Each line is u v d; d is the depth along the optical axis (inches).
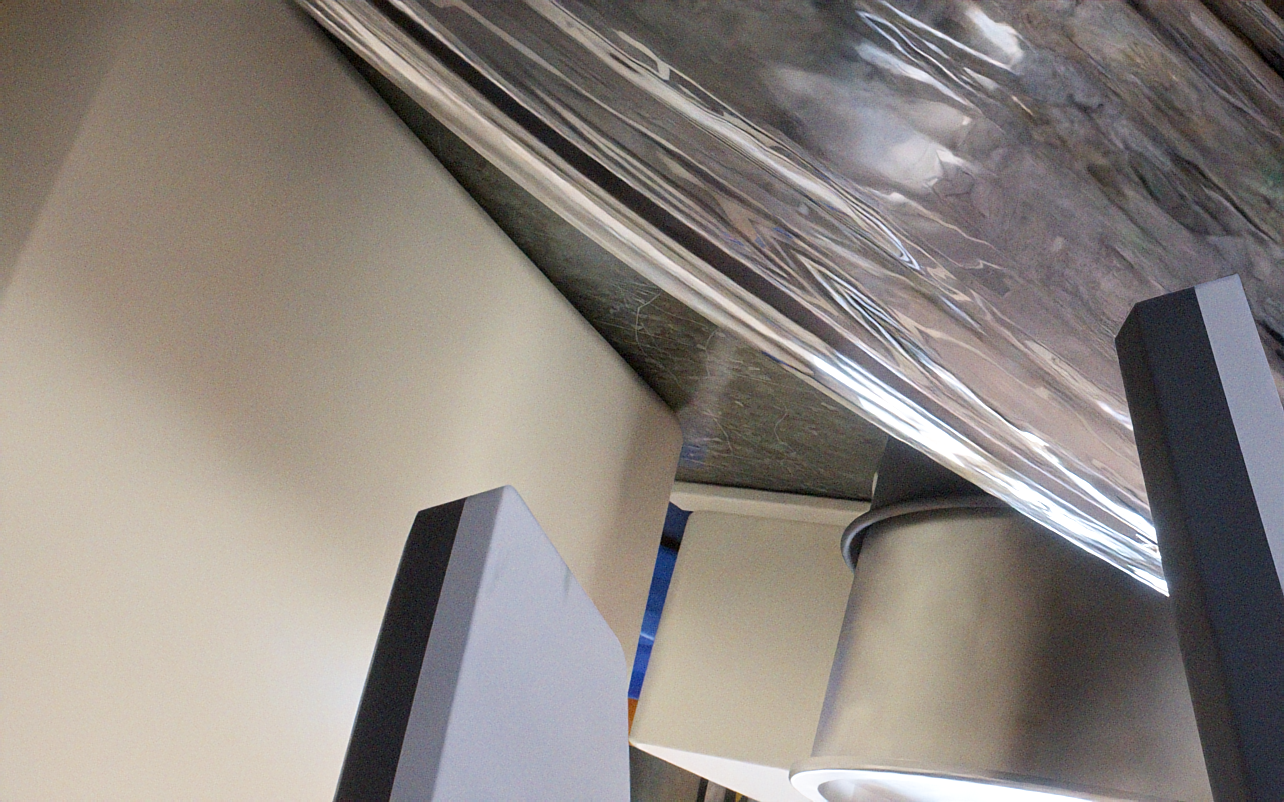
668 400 17.39
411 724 3.88
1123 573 12.35
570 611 4.82
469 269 13.34
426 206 12.66
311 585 11.48
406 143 12.32
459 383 13.32
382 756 3.80
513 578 4.49
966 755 12.07
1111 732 11.88
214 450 10.36
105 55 9.08
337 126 11.44
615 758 4.81
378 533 12.29
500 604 4.36
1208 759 3.42
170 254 9.81
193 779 10.20
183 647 10.10
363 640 12.14
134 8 9.27
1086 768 11.79
